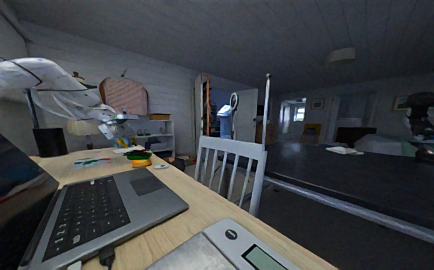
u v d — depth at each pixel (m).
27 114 1.190
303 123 4.520
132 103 1.864
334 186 0.433
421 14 1.259
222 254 0.173
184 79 2.526
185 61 2.275
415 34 1.550
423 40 1.665
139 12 1.244
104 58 1.759
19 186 0.239
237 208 0.290
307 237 0.854
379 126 3.305
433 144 0.759
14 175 0.247
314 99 4.210
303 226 0.942
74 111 0.495
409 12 1.236
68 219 0.239
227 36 1.596
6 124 0.902
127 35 1.582
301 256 0.188
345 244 0.806
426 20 1.334
